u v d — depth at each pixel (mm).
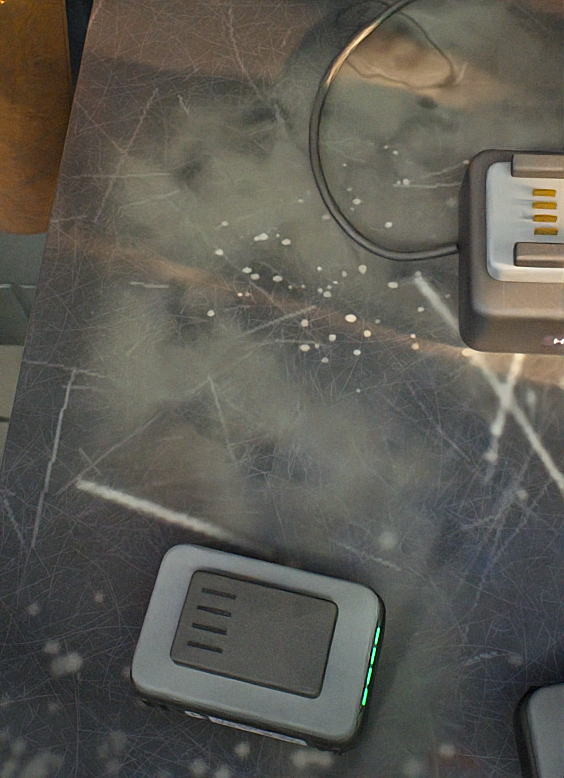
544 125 763
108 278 718
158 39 810
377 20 805
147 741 585
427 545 629
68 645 610
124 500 647
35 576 628
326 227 730
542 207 659
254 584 567
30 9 874
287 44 804
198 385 680
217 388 679
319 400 673
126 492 650
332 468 653
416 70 789
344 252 721
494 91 778
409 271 713
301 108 777
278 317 700
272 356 688
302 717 546
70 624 615
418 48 798
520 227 655
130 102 784
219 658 550
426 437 660
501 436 658
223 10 821
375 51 798
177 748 583
